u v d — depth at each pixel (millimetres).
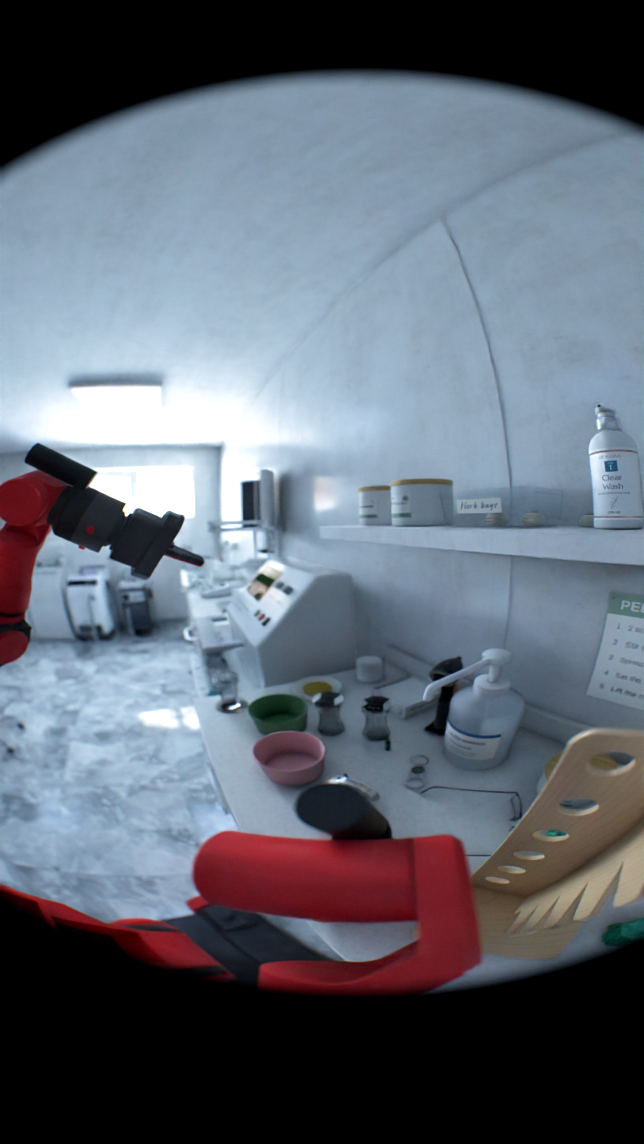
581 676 407
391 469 812
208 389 1828
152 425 2408
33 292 451
